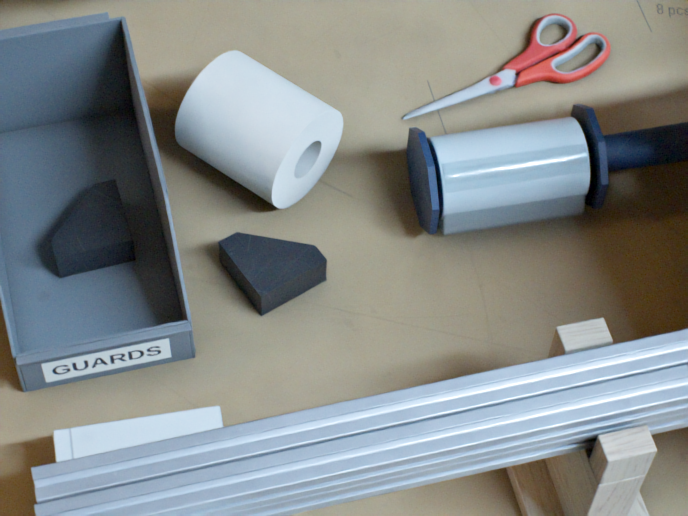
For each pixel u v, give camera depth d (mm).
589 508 1133
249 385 1277
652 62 1478
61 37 1323
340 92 1448
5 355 1287
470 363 1294
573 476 1156
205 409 1191
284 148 1298
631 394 1092
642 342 1106
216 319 1311
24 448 1241
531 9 1510
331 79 1456
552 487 1215
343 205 1378
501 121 1434
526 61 1460
